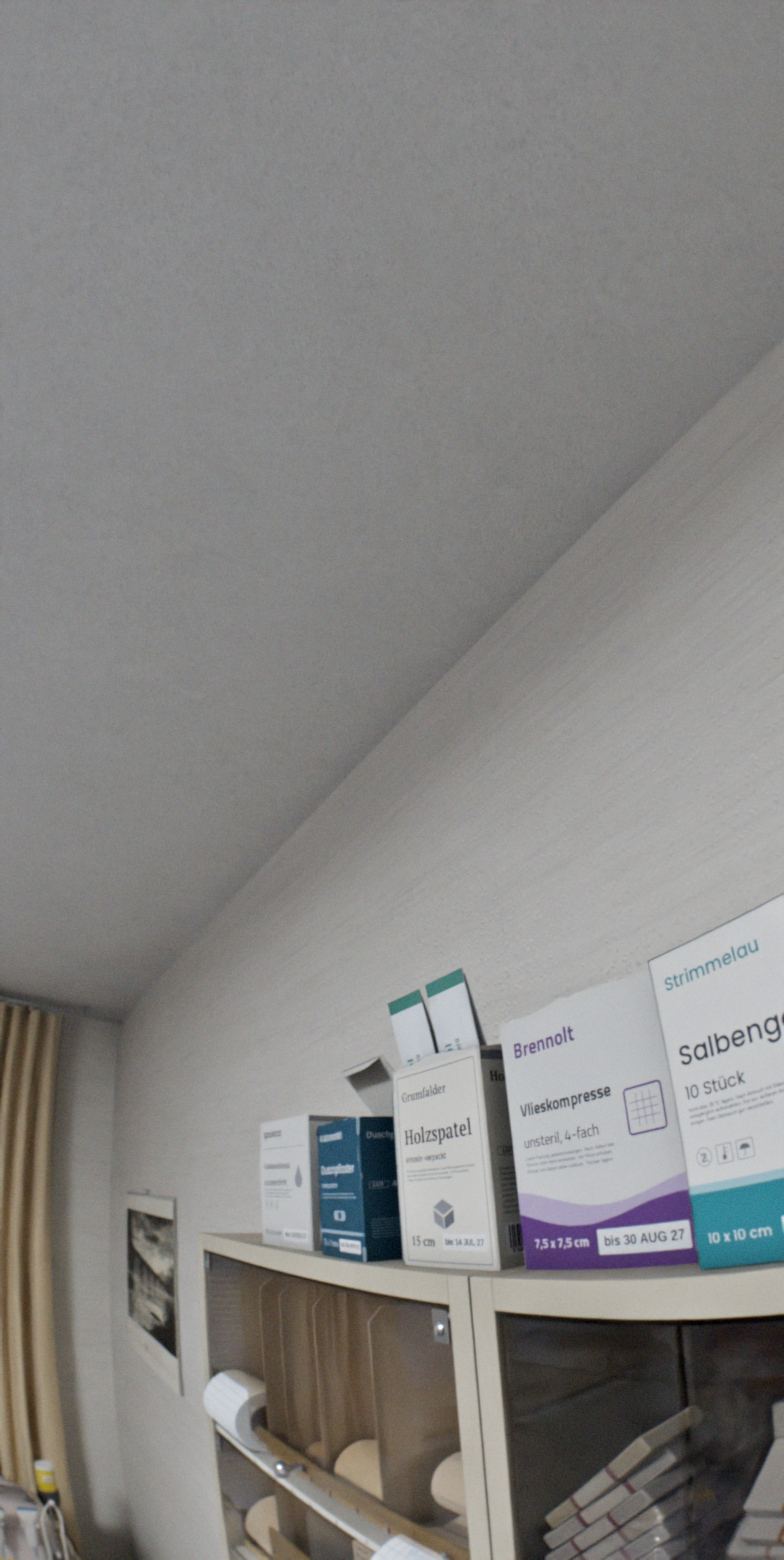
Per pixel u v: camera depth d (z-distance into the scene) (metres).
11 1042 1.844
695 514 0.564
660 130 0.348
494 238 0.438
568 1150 0.314
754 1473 0.186
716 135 0.344
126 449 0.571
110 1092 2.092
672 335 0.509
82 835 1.151
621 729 0.583
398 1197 0.420
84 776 1.003
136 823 1.127
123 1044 2.108
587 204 0.410
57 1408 1.245
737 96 0.310
